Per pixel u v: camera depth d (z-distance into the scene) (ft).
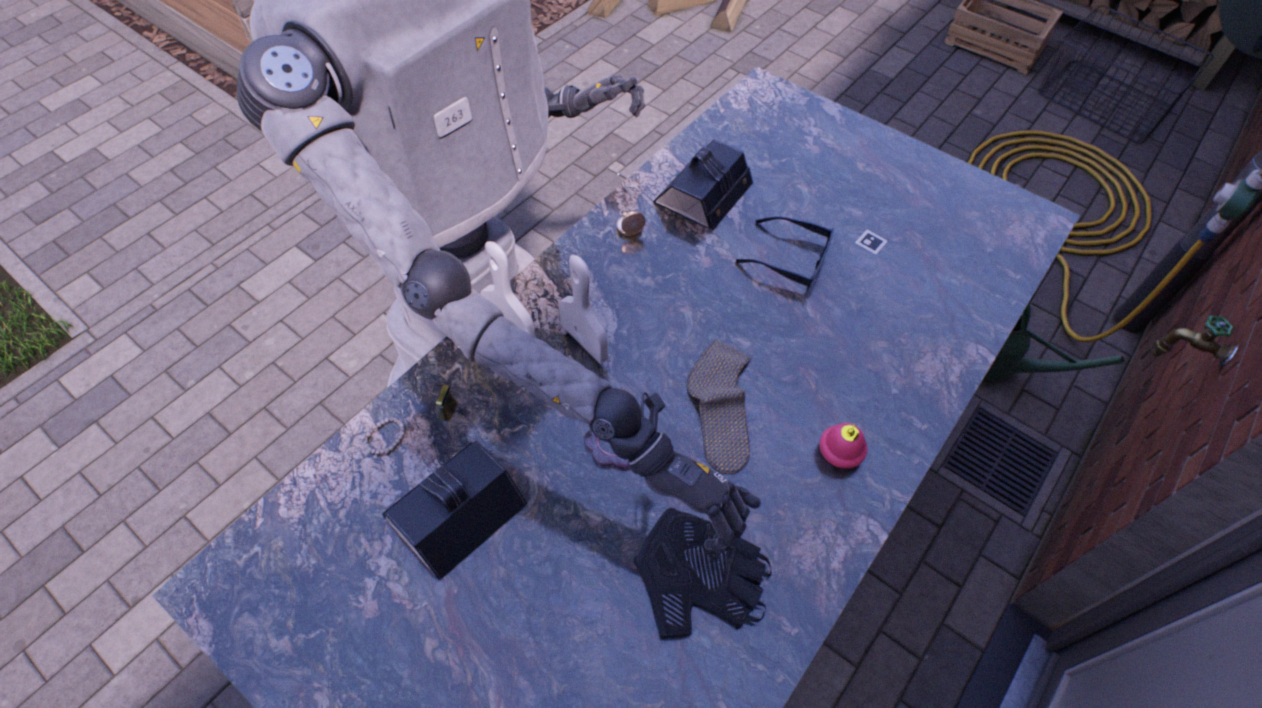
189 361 7.131
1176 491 4.174
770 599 3.547
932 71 9.930
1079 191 8.664
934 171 5.260
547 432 4.036
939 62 10.049
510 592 3.547
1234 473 3.849
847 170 5.249
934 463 6.641
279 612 3.473
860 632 5.804
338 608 3.489
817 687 5.571
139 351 7.188
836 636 5.784
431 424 4.052
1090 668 5.053
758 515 3.786
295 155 3.163
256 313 7.470
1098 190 8.694
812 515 3.790
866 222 4.964
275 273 7.767
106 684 5.499
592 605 3.519
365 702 3.261
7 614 5.776
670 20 10.497
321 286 7.676
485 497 3.632
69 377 7.007
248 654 3.364
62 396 6.887
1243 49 7.310
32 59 9.834
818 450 3.999
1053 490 6.522
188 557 6.059
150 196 8.385
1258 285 5.013
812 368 4.297
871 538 3.725
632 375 4.251
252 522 3.720
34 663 5.576
